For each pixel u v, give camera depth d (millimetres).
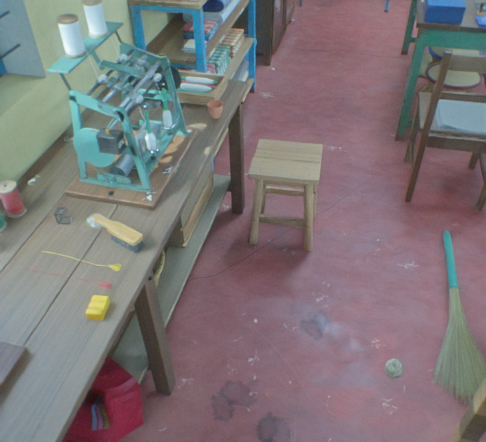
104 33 1612
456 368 2005
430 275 2383
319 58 4134
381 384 1975
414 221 2662
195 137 1941
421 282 2353
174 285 2112
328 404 1919
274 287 2350
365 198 2810
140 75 1584
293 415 1889
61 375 1209
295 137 3278
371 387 1967
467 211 2711
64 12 1935
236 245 2559
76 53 1495
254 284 2366
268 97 3675
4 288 1416
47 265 1478
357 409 1901
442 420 1863
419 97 2733
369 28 4569
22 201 1697
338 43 4344
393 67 3986
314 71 3964
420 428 1842
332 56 4157
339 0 5114
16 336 1296
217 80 2252
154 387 1987
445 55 2169
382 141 3222
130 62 1648
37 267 1473
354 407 1907
